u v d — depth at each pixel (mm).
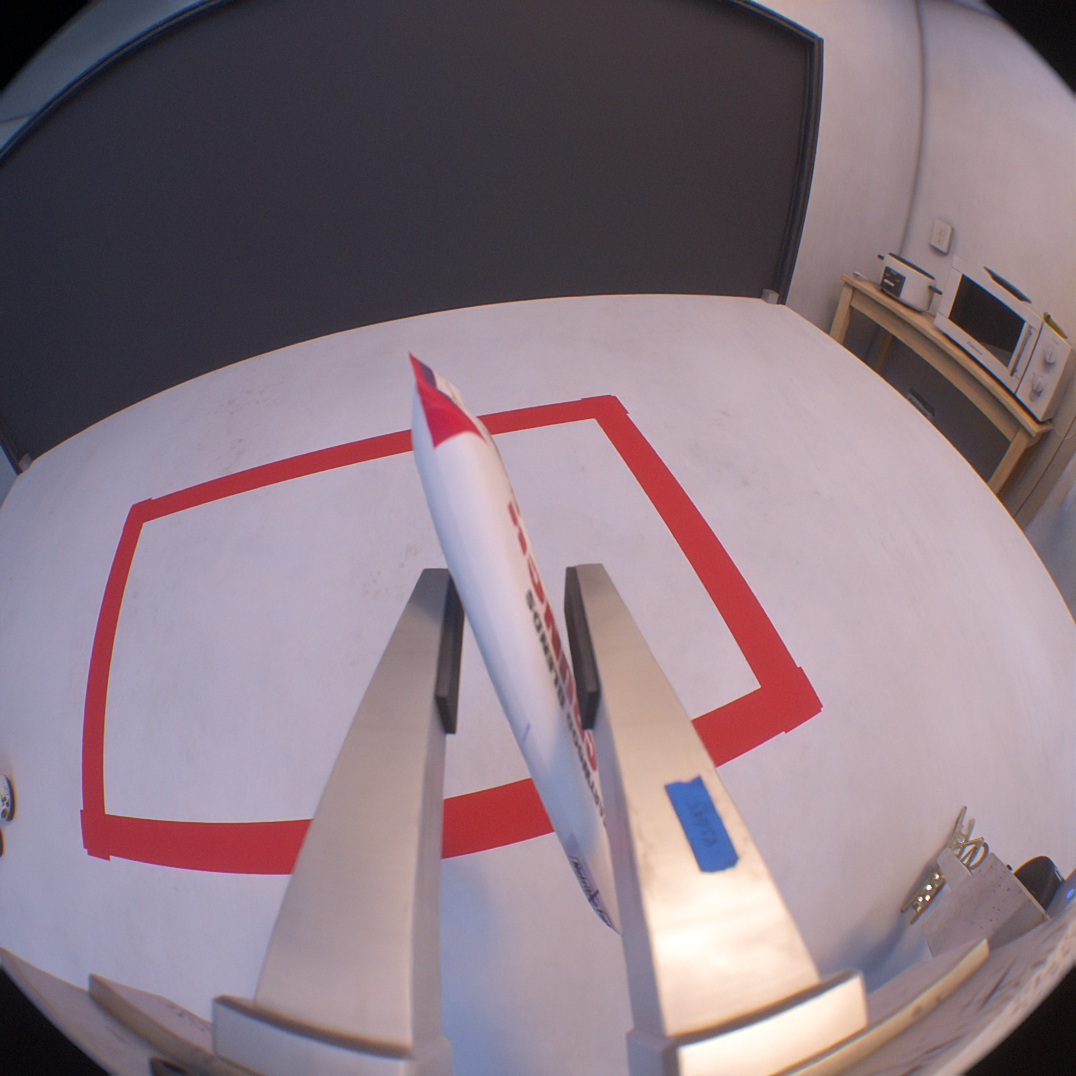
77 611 303
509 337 639
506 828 235
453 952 176
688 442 479
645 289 787
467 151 511
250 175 414
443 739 70
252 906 173
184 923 143
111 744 224
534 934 188
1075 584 367
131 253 395
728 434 493
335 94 366
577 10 326
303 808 231
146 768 221
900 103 558
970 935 52
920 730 252
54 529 379
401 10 274
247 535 383
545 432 483
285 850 208
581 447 467
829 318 1288
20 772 155
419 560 369
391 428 488
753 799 240
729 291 830
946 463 496
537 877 214
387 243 592
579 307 727
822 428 518
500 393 533
